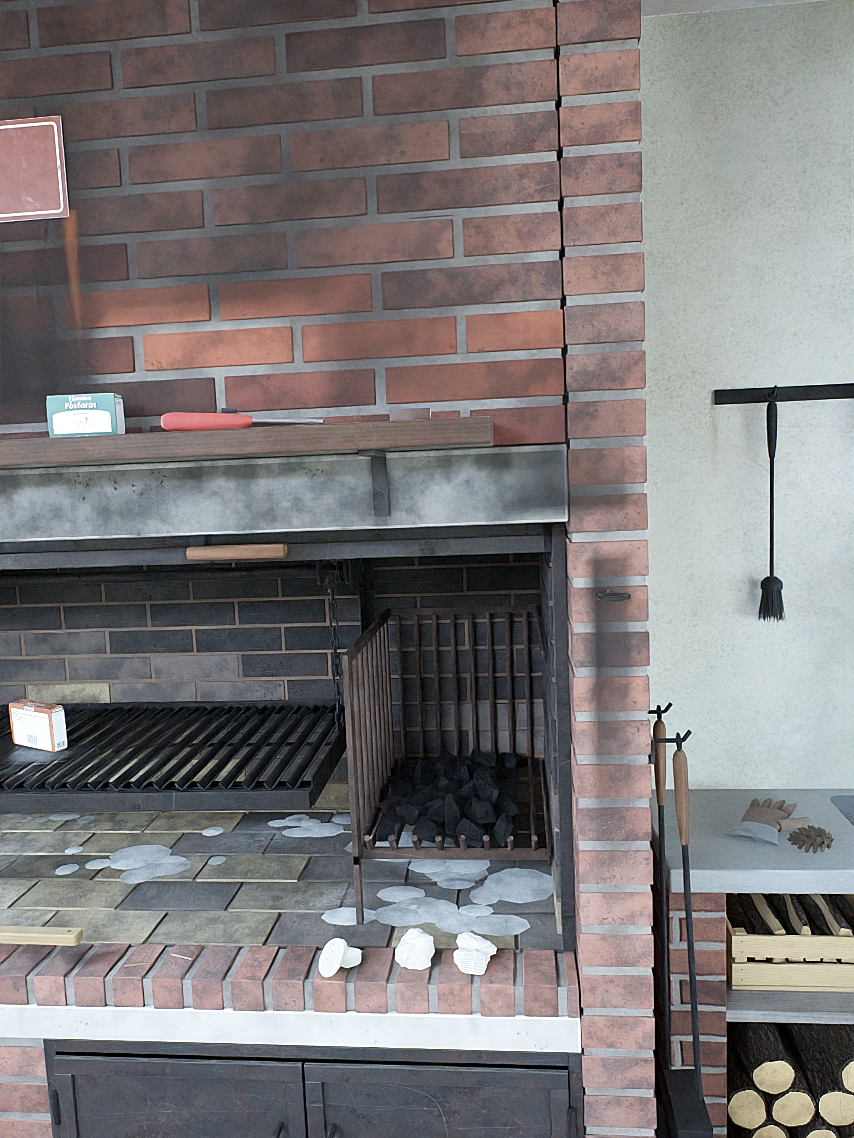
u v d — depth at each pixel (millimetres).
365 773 1713
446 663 2095
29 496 1385
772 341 2002
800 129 1944
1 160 1323
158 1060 1467
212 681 2159
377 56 1255
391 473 1323
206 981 1452
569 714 1440
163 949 1554
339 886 1763
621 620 1310
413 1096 1432
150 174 1305
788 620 2070
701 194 1981
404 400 1307
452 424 1170
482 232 1269
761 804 2018
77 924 1653
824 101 1933
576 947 1470
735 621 2083
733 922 2038
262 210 1294
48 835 2088
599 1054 1400
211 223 1304
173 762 2193
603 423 1281
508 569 2051
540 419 1290
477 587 2064
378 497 1321
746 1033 1924
